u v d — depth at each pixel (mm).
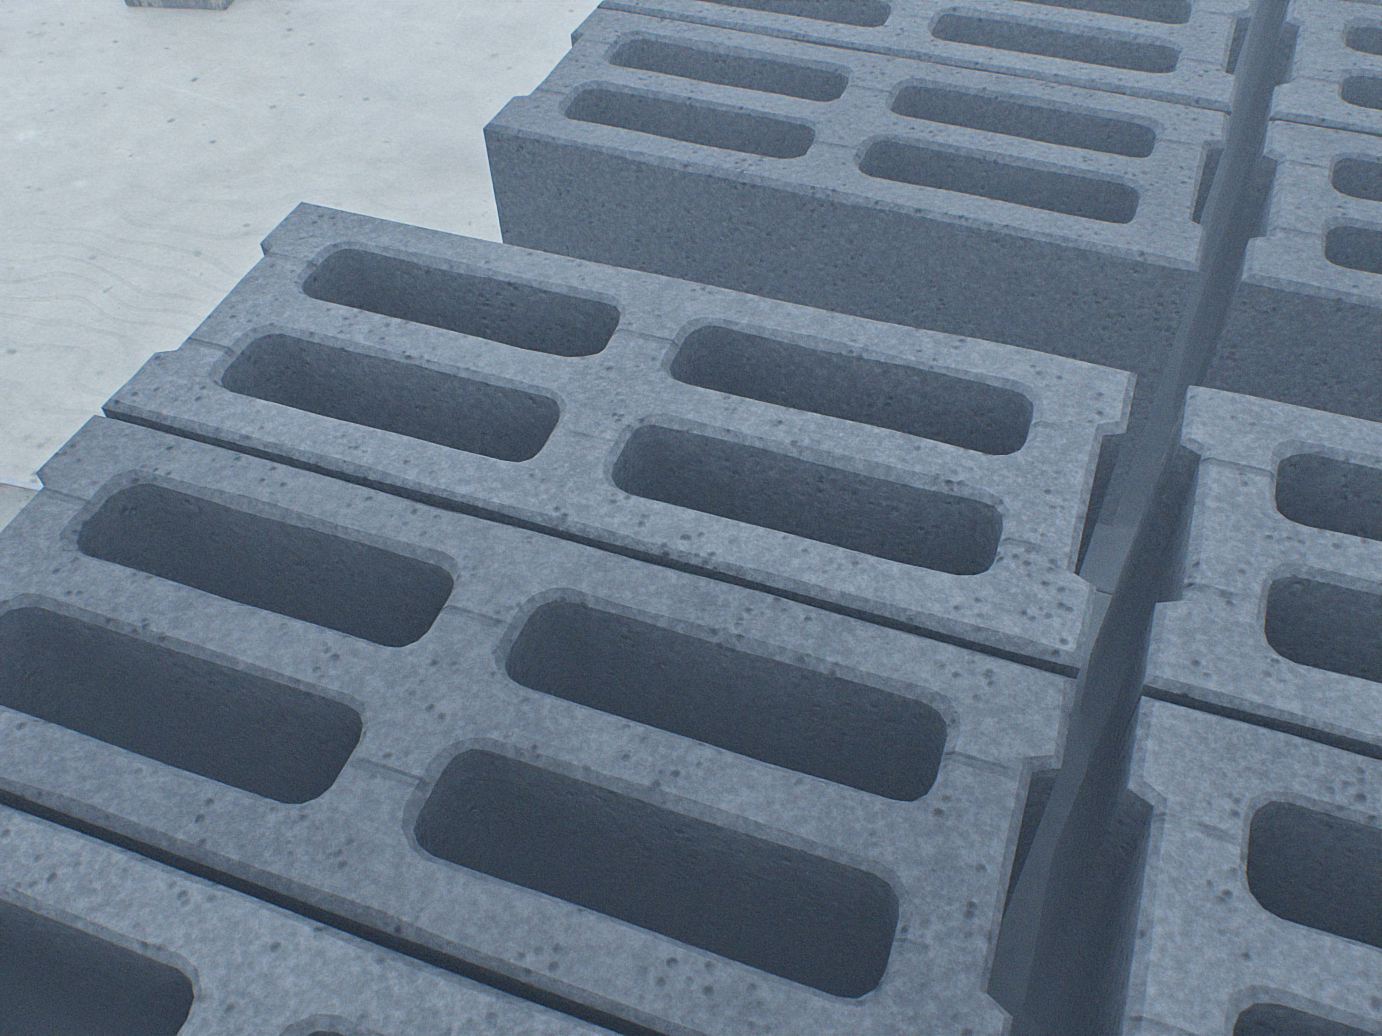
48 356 1073
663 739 385
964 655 403
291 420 486
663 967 338
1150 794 369
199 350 516
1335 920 403
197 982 340
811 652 405
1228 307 614
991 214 624
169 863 378
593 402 488
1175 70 719
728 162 663
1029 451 463
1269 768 372
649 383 494
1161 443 778
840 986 424
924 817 365
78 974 403
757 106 699
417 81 1367
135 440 481
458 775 394
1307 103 684
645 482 505
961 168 672
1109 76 710
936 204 631
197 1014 333
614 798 381
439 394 518
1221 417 472
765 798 371
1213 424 470
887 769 432
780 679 415
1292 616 439
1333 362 601
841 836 362
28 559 442
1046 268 624
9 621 433
